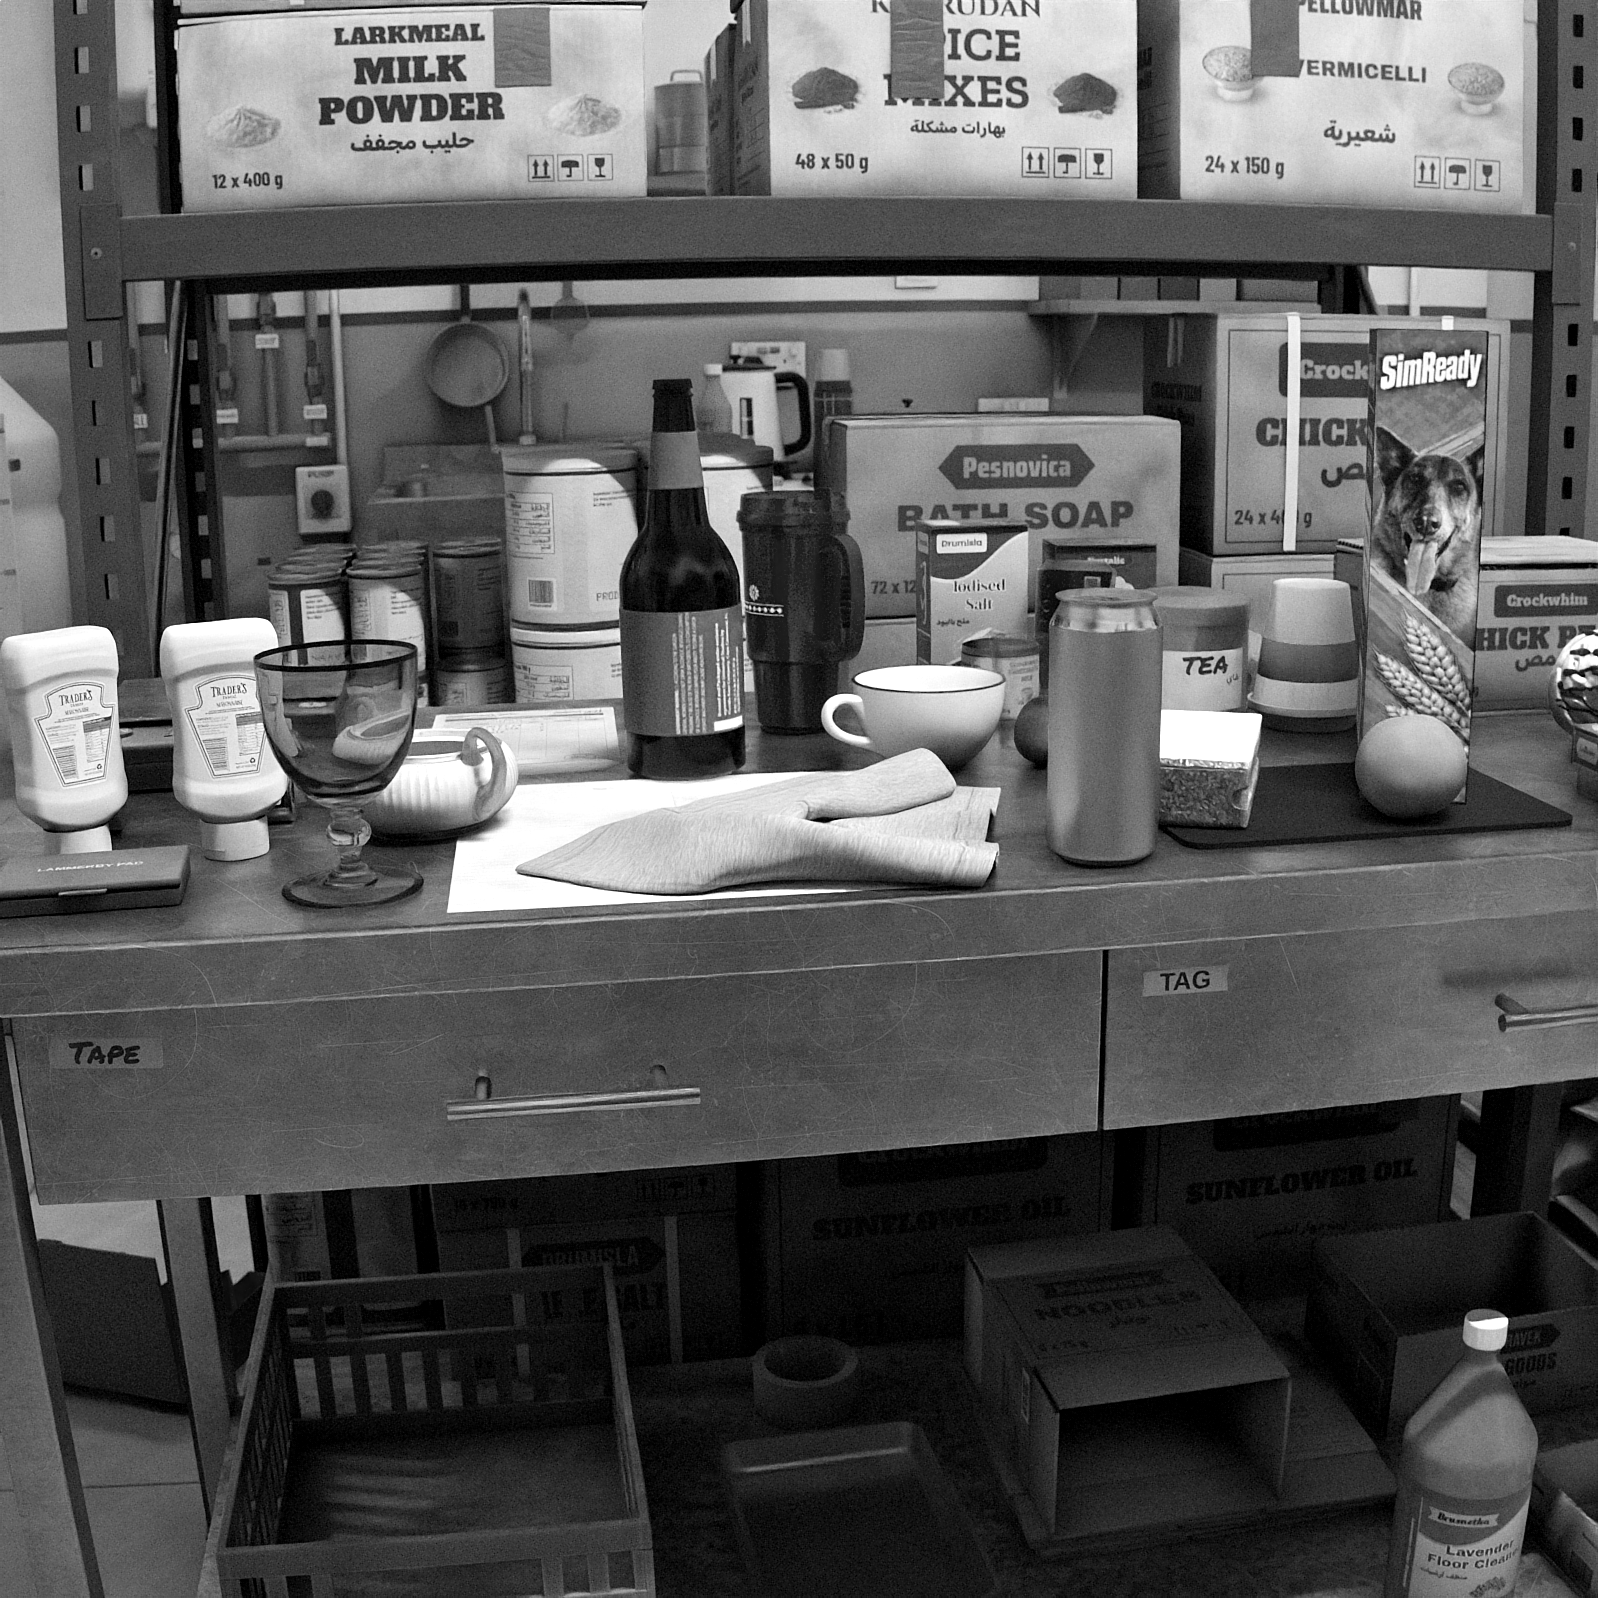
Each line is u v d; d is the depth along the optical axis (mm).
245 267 1547
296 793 1235
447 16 1534
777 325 3743
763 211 1607
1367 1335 1669
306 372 3567
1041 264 2174
